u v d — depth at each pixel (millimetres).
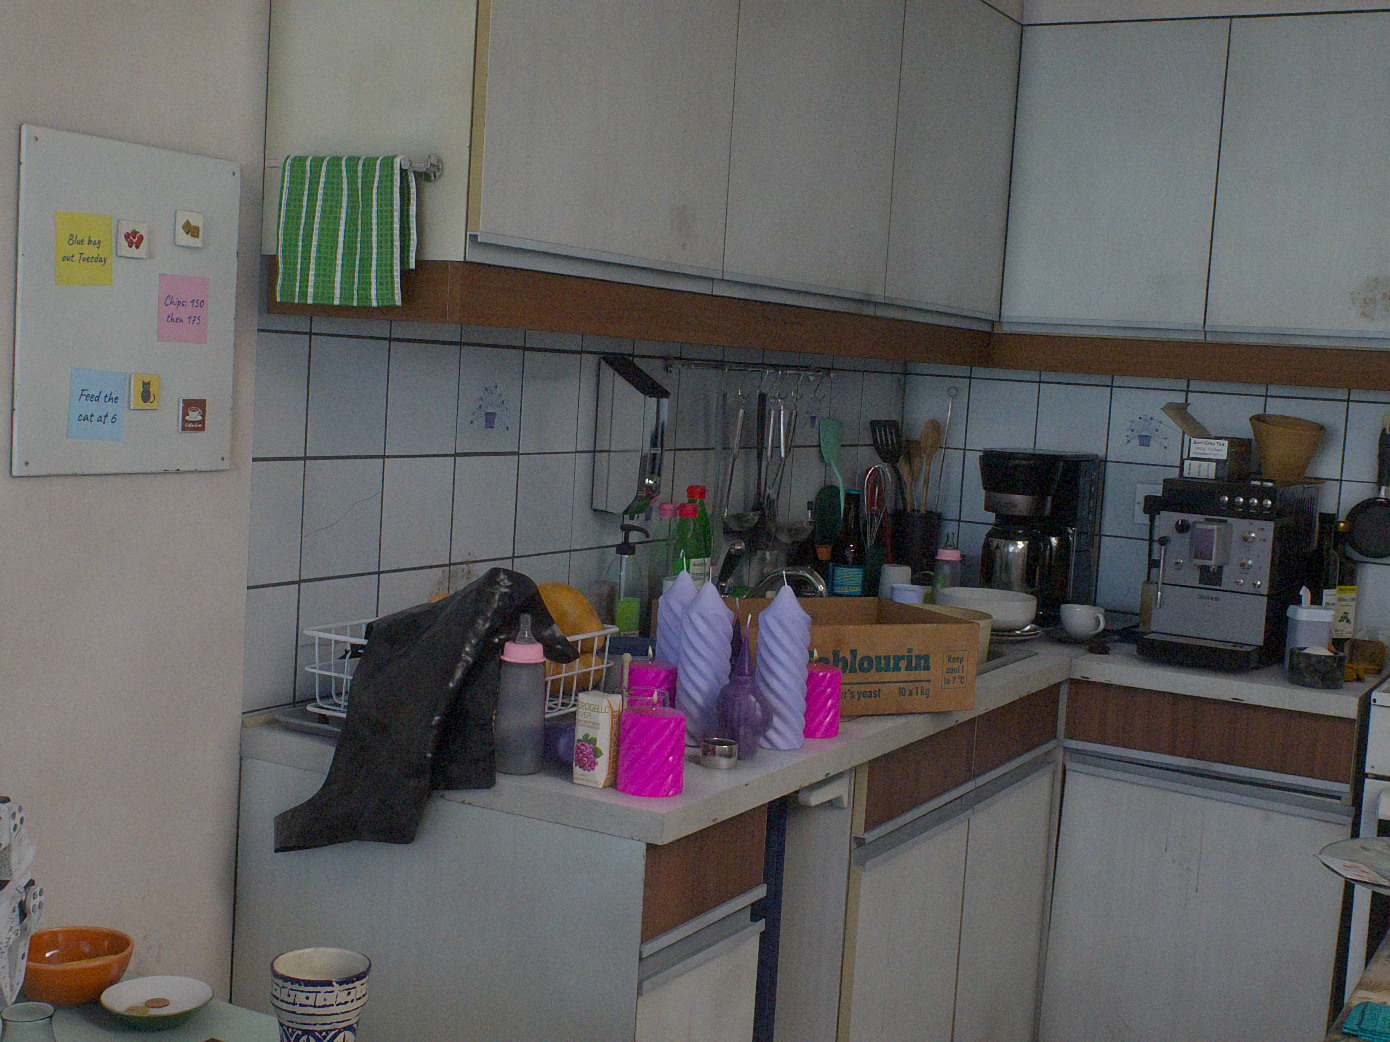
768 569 3176
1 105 1784
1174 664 3146
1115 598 3707
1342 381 3188
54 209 1842
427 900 2043
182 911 2115
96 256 1895
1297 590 3326
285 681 2235
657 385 2823
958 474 3863
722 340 2534
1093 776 3153
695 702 2214
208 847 2143
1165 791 3091
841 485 3568
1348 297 3155
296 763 2130
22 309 1818
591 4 2118
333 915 2113
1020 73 3427
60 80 1844
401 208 1983
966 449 3853
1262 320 3228
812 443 3527
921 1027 2706
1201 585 3167
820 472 3573
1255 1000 3033
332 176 2001
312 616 2267
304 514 2236
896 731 2443
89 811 1973
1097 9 3349
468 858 2012
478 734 1999
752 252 2538
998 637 3225
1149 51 3305
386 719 2037
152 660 2034
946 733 2679
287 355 2181
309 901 2130
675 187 2331
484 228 1974
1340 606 3380
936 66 3068
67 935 1688
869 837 2434
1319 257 3176
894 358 3090
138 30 1928
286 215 2035
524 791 1969
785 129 2592
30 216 1816
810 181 2681
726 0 2402
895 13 2895
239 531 2137
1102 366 3398
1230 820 3040
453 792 2017
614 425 2795
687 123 2343
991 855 2922
